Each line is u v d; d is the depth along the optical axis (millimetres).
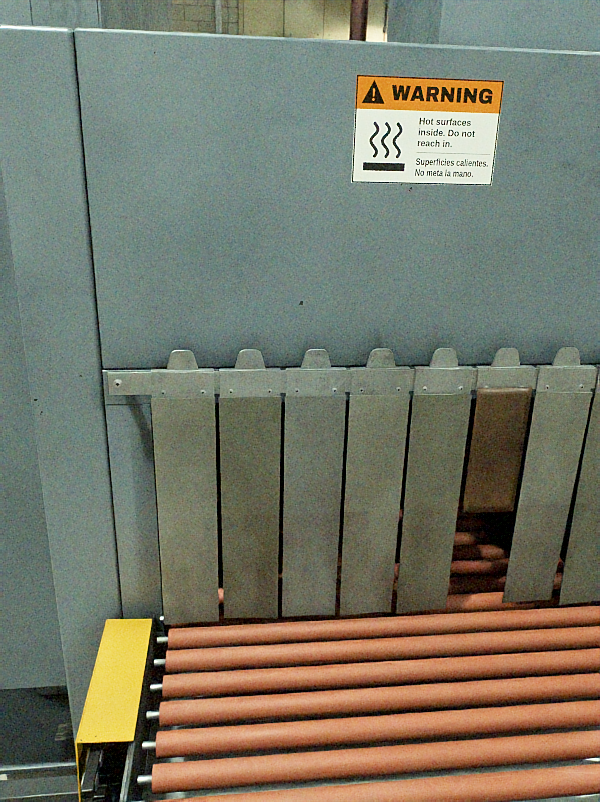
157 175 642
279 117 636
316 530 769
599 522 809
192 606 785
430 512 778
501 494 779
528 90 652
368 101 639
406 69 633
